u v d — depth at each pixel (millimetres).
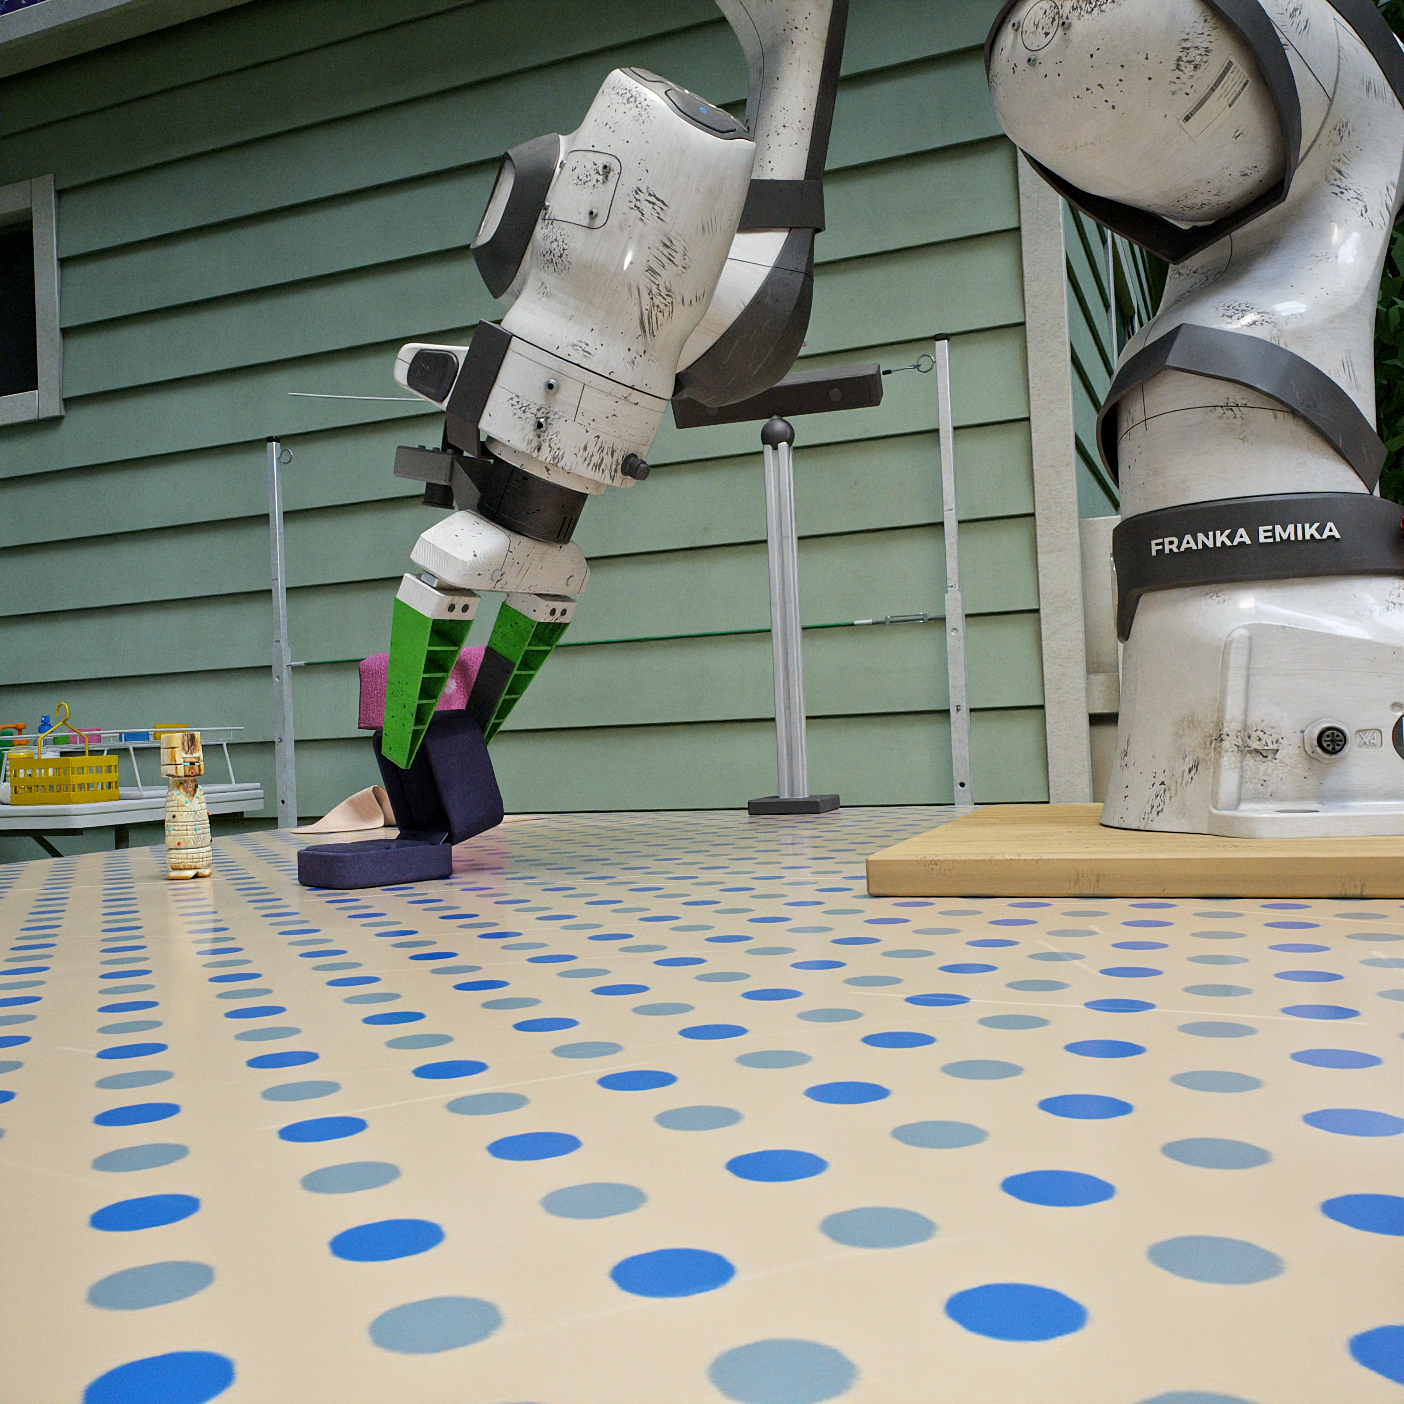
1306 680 548
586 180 593
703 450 2535
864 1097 246
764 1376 142
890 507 2400
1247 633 551
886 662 2405
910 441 2395
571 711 2640
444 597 624
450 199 2756
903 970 370
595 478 627
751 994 346
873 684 2411
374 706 2497
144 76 3060
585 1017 327
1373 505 568
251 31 2948
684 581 2555
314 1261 179
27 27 3015
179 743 731
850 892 548
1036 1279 163
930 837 602
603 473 628
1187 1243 172
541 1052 293
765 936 442
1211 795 556
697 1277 168
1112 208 638
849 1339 149
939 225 2368
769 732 2492
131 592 3067
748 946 423
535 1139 229
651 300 603
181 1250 185
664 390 633
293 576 2895
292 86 2907
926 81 2385
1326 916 432
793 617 1075
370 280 2832
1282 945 383
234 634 2959
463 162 2736
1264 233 617
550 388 606
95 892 683
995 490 2330
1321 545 556
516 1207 196
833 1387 139
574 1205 196
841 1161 211
